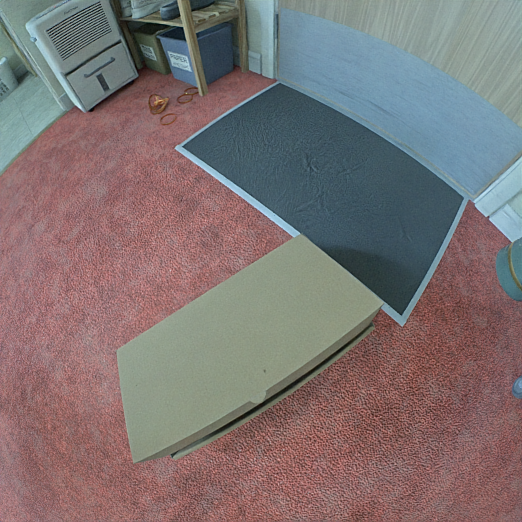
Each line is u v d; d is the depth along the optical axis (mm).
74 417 489
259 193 696
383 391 523
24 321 571
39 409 486
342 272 456
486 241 654
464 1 289
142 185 721
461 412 490
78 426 481
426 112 610
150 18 645
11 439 440
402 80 583
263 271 514
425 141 690
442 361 540
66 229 675
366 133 788
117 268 628
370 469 459
